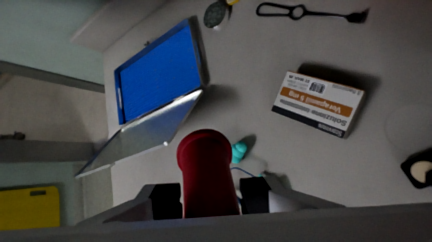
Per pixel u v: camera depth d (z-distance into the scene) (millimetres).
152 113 522
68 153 2155
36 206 1985
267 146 381
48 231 52
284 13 389
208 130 150
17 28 588
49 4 538
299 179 347
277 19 395
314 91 320
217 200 101
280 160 366
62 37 646
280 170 365
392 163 288
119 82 628
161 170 511
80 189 2330
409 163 268
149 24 590
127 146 439
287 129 365
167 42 542
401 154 284
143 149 374
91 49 681
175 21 537
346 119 295
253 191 86
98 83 919
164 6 565
